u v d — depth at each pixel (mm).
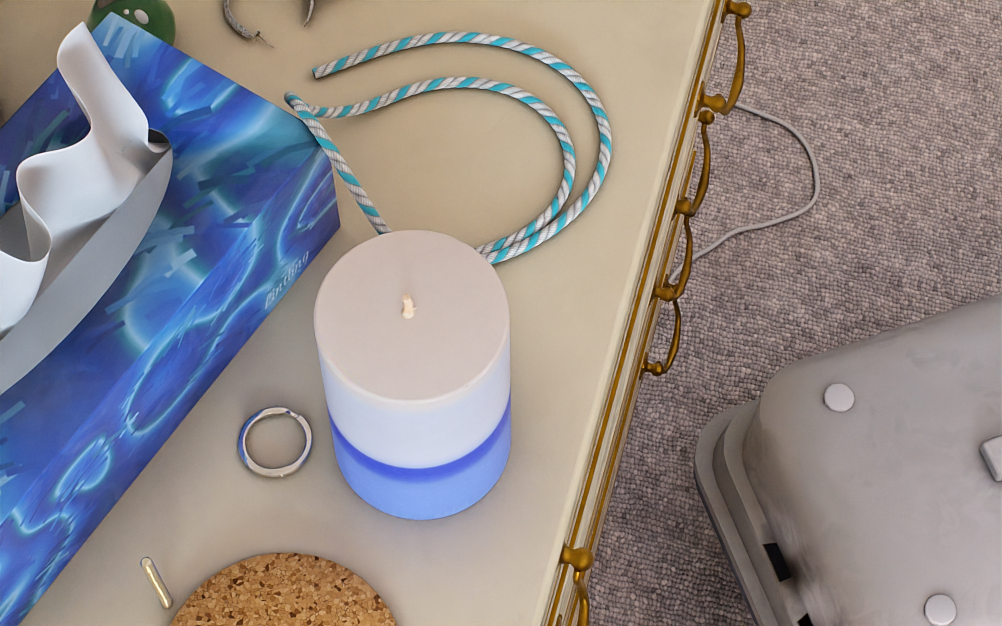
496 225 781
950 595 1227
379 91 815
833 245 1710
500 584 701
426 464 663
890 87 1802
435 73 820
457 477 683
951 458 1278
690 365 1646
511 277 768
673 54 827
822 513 1269
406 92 810
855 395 1302
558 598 854
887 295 1684
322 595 693
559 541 711
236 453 727
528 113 810
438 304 632
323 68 815
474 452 672
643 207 786
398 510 707
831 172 1751
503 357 635
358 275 638
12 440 647
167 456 726
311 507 716
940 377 1310
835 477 1274
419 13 837
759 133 1773
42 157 613
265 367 746
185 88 724
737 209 1729
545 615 826
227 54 825
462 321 629
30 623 691
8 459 644
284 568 698
